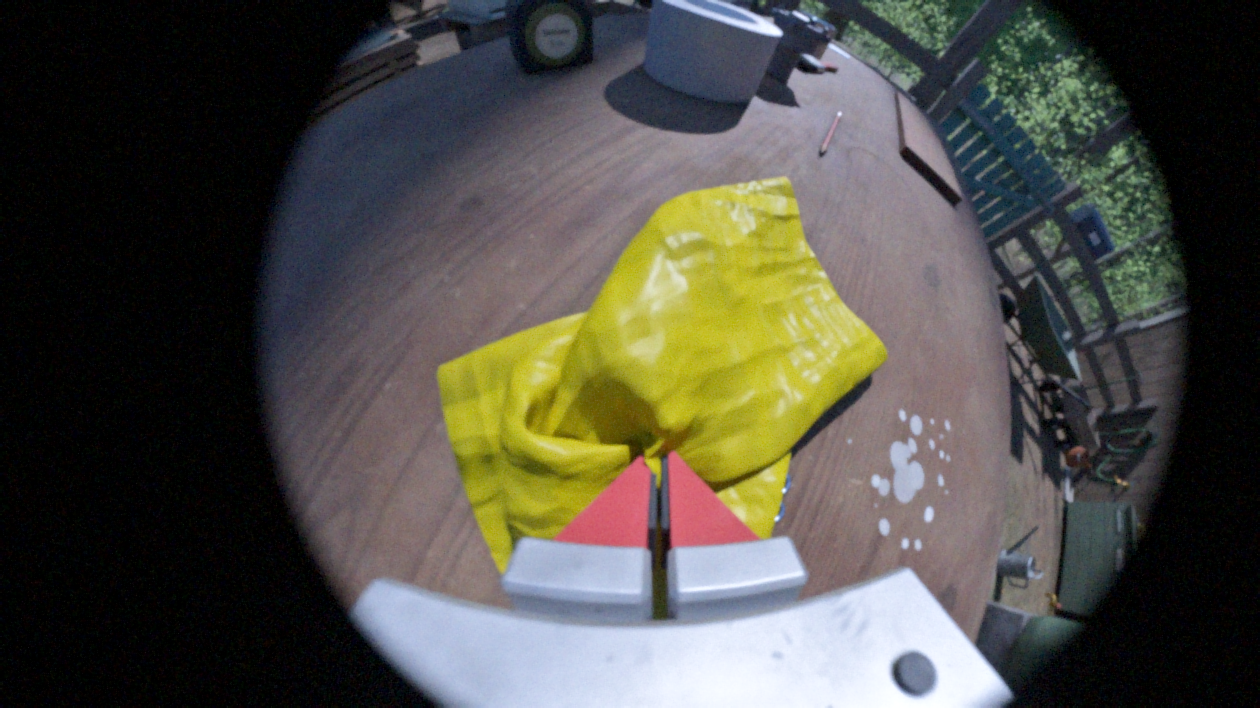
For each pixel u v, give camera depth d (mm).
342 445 58
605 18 258
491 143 130
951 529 138
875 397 152
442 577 59
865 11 970
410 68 639
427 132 117
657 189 155
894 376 164
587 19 152
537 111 152
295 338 58
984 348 227
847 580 107
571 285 119
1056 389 1828
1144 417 1269
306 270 66
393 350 80
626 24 262
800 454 125
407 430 73
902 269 211
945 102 1110
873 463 136
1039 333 1255
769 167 200
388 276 87
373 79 523
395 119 110
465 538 69
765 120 233
